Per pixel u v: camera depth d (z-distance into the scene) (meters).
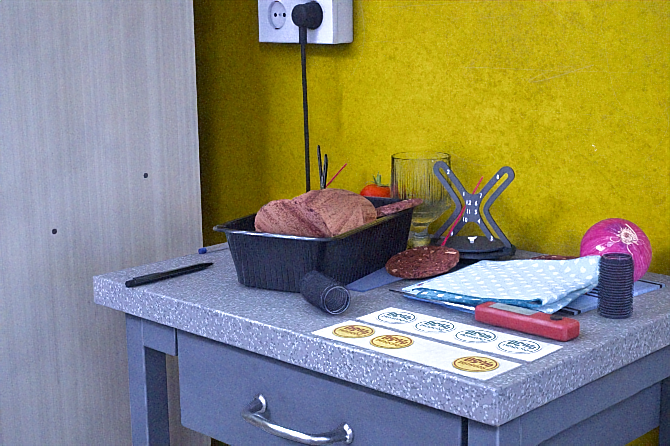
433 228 1.563
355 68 1.619
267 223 1.244
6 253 1.422
